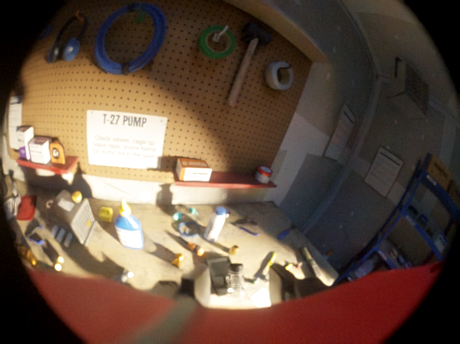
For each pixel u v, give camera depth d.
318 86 0.683
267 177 0.667
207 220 0.648
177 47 0.342
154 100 0.400
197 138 0.533
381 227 0.917
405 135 0.764
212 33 0.336
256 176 0.687
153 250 0.408
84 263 0.208
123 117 0.375
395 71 0.486
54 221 0.179
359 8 0.311
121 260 0.310
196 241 0.521
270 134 0.673
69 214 0.229
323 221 1.608
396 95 0.543
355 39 0.602
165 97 0.412
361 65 0.770
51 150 0.211
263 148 0.696
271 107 0.601
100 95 0.299
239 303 0.328
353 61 0.706
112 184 0.474
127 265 0.307
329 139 0.978
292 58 0.513
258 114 0.592
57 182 0.312
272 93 0.568
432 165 0.336
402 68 0.386
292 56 0.508
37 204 0.174
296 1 0.361
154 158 0.493
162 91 0.398
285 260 0.548
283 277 0.056
